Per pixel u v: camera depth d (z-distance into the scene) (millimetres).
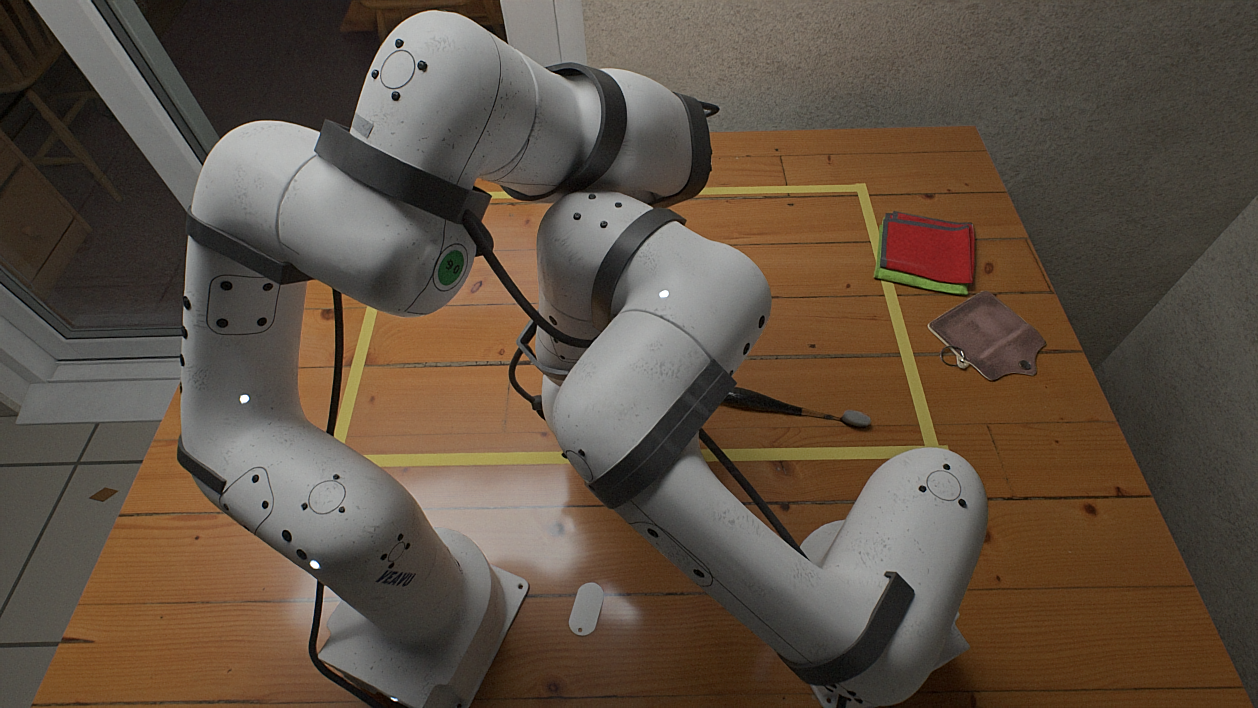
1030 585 666
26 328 1813
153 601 675
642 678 625
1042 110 1148
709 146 521
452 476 747
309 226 360
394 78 339
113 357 1927
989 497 719
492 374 825
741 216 975
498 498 731
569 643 644
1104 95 1127
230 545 707
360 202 347
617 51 1049
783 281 901
